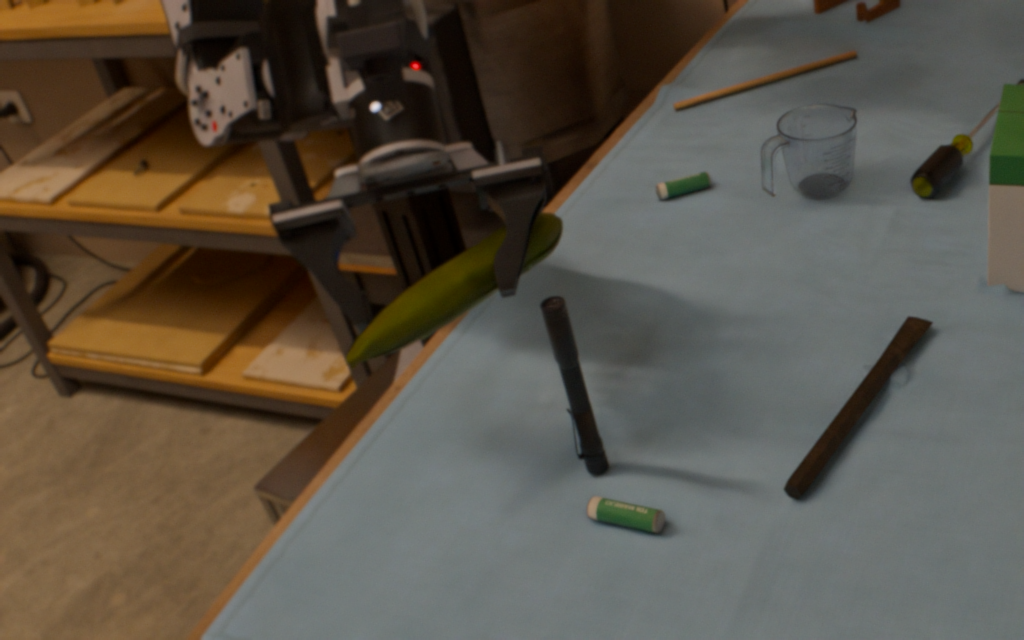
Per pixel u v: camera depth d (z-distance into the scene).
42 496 2.019
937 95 1.165
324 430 1.400
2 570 1.870
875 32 1.285
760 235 0.969
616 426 0.788
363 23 0.620
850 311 0.880
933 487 0.732
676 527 0.712
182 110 2.151
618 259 0.950
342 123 0.774
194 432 2.147
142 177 1.896
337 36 0.605
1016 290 0.888
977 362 0.827
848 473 0.744
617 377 0.829
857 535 0.703
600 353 0.852
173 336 2.141
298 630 0.658
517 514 0.727
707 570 0.685
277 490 1.318
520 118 1.584
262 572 0.694
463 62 1.490
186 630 1.760
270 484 1.327
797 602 0.664
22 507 1.997
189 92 0.833
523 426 0.792
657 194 1.015
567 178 1.770
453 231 1.250
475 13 1.470
